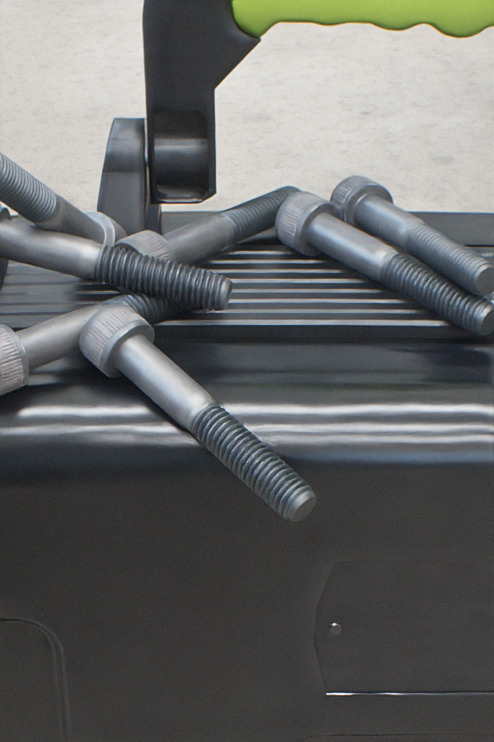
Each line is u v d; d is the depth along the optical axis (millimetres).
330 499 357
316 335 378
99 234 386
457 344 369
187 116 395
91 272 369
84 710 406
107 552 371
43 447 357
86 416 357
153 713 405
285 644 386
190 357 370
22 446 357
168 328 380
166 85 382
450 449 349
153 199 406
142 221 402
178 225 429
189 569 373
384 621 380
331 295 386
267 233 423
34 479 359
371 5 363
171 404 347
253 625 383
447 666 388
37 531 369
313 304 382
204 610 381
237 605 379
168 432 354
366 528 362
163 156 399
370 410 351
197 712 403
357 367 362
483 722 399
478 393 352
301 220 394
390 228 388
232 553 369
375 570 370
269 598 377
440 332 374
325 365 364
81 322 363
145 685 398
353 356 366
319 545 366
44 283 400
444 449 349
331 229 391
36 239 369
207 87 381
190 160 399
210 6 367
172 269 364
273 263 402
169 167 401
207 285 362
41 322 382
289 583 374
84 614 384
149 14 372
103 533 368
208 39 373
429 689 394
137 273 366
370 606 377
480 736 406
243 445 338
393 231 387
